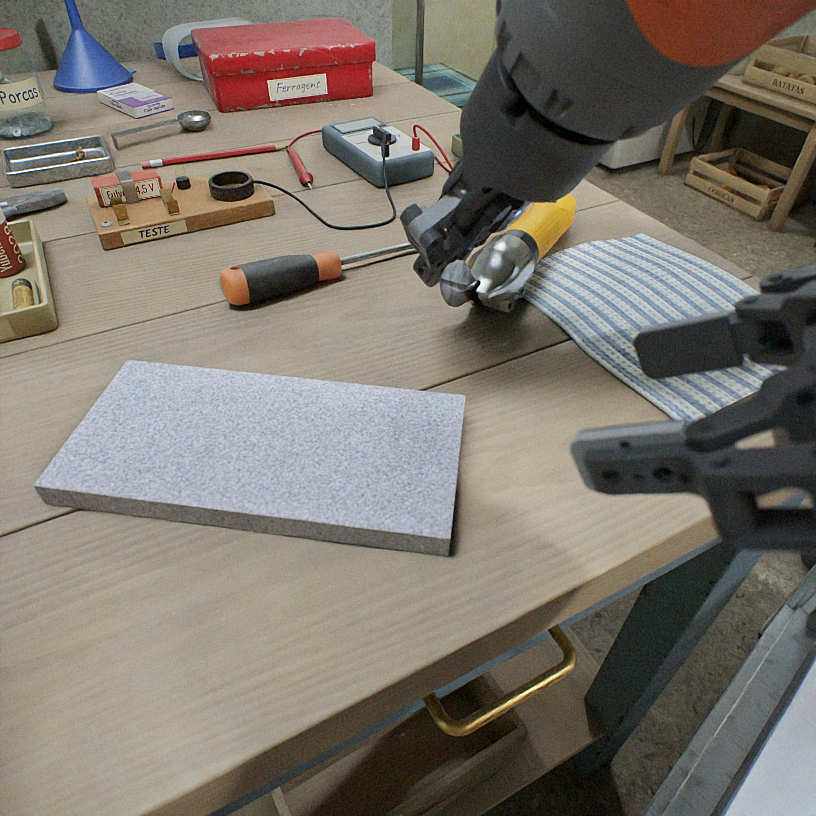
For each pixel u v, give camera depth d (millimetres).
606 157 2878
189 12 1051
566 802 1017
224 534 349
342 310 513
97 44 924
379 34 1222
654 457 181
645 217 646
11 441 399
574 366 463
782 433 172
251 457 368
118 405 399
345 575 331
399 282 546
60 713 277
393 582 328
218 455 368
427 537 330
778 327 233
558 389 444
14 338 475
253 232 610
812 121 2255
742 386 446
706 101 2888
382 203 662
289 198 668
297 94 883
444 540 329
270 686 287
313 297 527
